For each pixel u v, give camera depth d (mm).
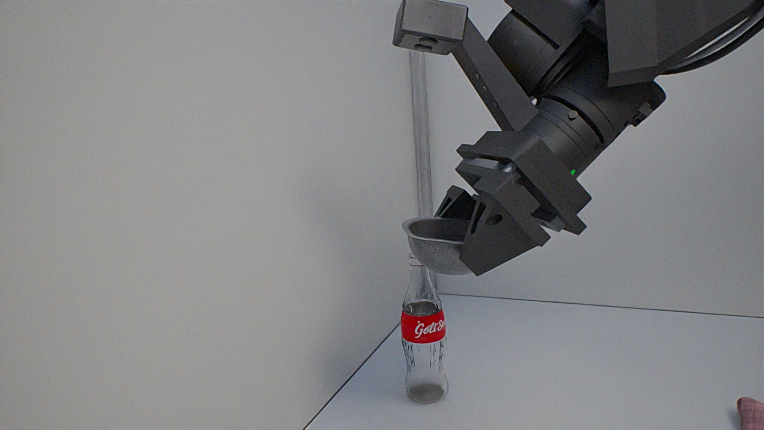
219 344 411
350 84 625
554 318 766
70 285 294
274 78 477
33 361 275
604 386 570
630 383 573
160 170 353
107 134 315
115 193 320
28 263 272
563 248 807
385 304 737
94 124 307
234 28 424
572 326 734
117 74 321
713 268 728
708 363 603
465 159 378
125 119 327
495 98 326
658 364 610
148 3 343
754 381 558
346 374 623
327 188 574
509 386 585
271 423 478
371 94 684
